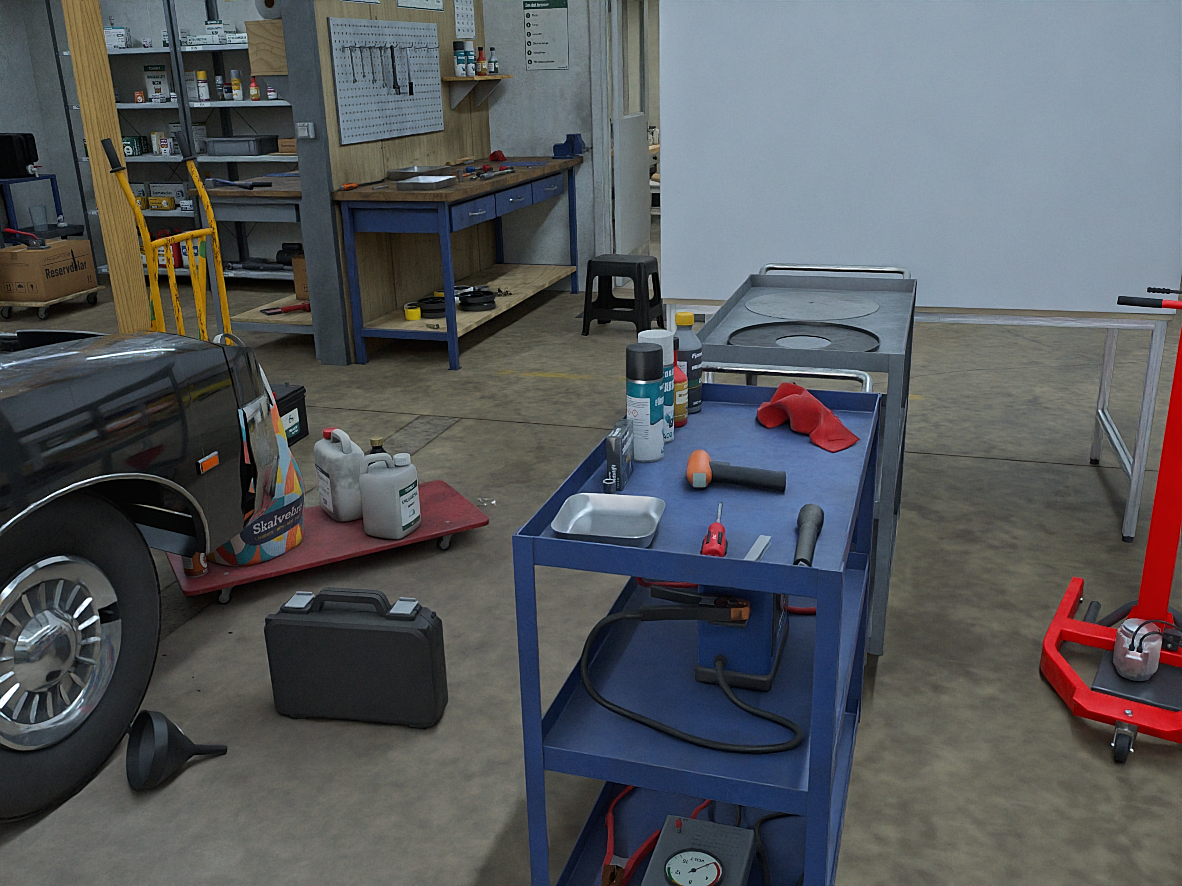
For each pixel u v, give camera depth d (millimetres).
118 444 2233
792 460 1852
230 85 7488
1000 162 3104
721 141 3305
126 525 2393
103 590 2343
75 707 2301
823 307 2899
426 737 2492
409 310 5770
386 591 3197
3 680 2118
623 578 3234
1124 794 2232
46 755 2224
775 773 1584
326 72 5270
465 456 4291
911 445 4265
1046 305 3195
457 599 3136
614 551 1453
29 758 2181
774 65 3191
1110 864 2041
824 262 3336
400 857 2115
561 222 7246
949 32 3032
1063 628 2714
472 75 6527
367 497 3288
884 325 2719
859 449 1894
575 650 2844
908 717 2513
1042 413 4595
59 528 2197
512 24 6916
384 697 2494
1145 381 3220
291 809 2262
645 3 7566
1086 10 2921
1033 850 2083
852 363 2342
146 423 2312
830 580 1366
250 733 2527
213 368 2532
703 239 3419
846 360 2344
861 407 2089
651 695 1789
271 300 7363
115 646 2389
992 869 2038
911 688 2628
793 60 3171
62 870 2107
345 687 2504
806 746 1644
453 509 3531
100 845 2173
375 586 3230
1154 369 3190
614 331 6226
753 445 1930
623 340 6017
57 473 2080
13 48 7968
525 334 6218
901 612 2988
